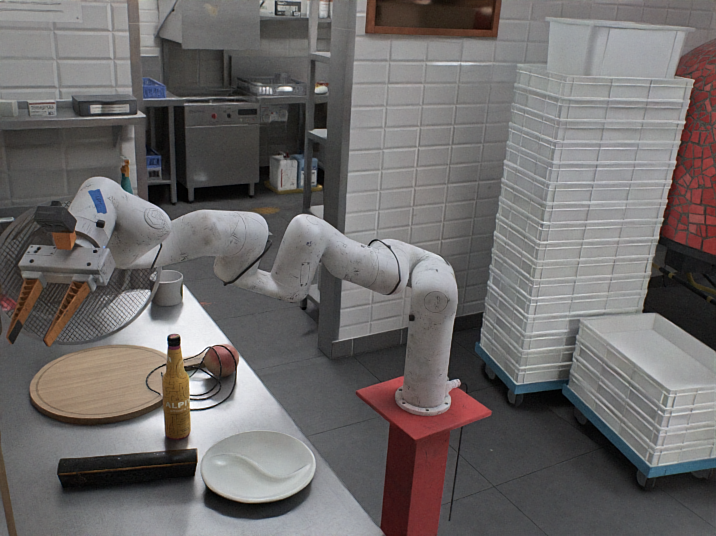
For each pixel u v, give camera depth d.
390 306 3.693
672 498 2.746
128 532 1.210
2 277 1.622
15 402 1.551
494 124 3.610
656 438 2.620
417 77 3.288
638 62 2.783
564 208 2.892
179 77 6.243
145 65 6.027
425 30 3.196
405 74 3.251
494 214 3.827
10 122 2.322
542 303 3.034
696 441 2.671
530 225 2.989
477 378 3.526
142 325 1.930
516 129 3.058
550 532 2.532
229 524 1.243
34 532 1.196
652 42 2.764
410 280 1.574
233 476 1.352
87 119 2.437
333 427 3.061
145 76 6.059
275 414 1.570
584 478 2.832
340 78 3.141
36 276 1.023
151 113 6.135
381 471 2.800
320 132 3.737
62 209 0.995
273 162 6.434
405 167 3.432
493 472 2.835
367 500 2.635
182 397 1.428
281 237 5.311
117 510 1.258
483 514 2.601
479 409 1.573
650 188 2.966
